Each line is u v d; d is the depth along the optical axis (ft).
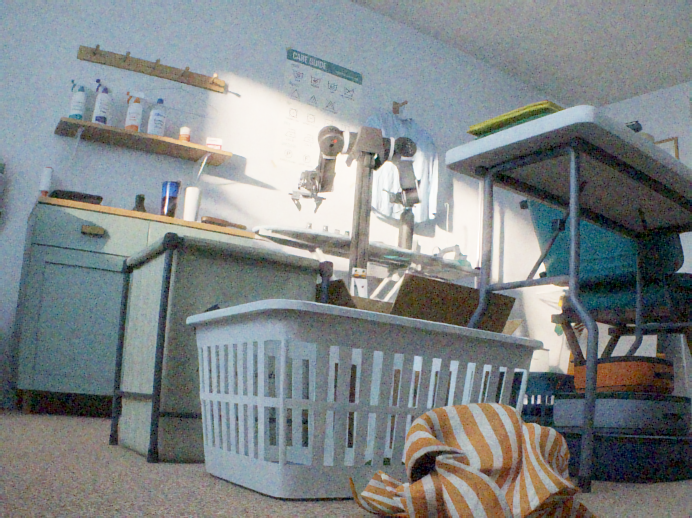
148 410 4.171
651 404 4.712
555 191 5.188
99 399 9.306
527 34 12.410
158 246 4.097
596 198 5.230
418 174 12.279
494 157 4.593
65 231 7.695
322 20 11.406
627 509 3.196
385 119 11.850
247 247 4.247
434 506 2.302
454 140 13.294
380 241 11.074
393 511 2.674
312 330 2.869
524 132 4.196
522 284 4.427
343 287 4.763
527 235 14.562
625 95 14.468
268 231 9.518
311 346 4.145
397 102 12.375
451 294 5.000
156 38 9.590
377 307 6.346
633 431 4.684
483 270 4.737
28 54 8.400
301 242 9.872
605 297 7.251
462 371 3.389
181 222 8.580
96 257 7.950
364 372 3.049
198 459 4.139
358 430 3.066
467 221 13.489
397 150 8.648
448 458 2.326
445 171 13.144
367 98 12.020
